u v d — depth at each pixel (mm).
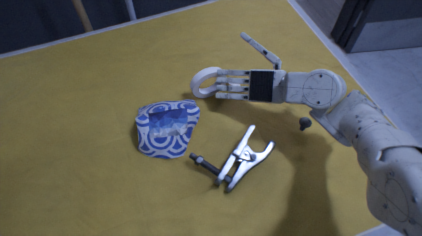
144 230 681
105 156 779
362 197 715
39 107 863
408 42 2011
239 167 722
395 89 1890
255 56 955
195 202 713
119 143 798
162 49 977
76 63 949
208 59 951
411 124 1758
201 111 848
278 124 822
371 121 553
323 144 789
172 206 709
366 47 2009
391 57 2029
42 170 762
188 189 730
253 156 715
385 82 1920
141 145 760
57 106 864
